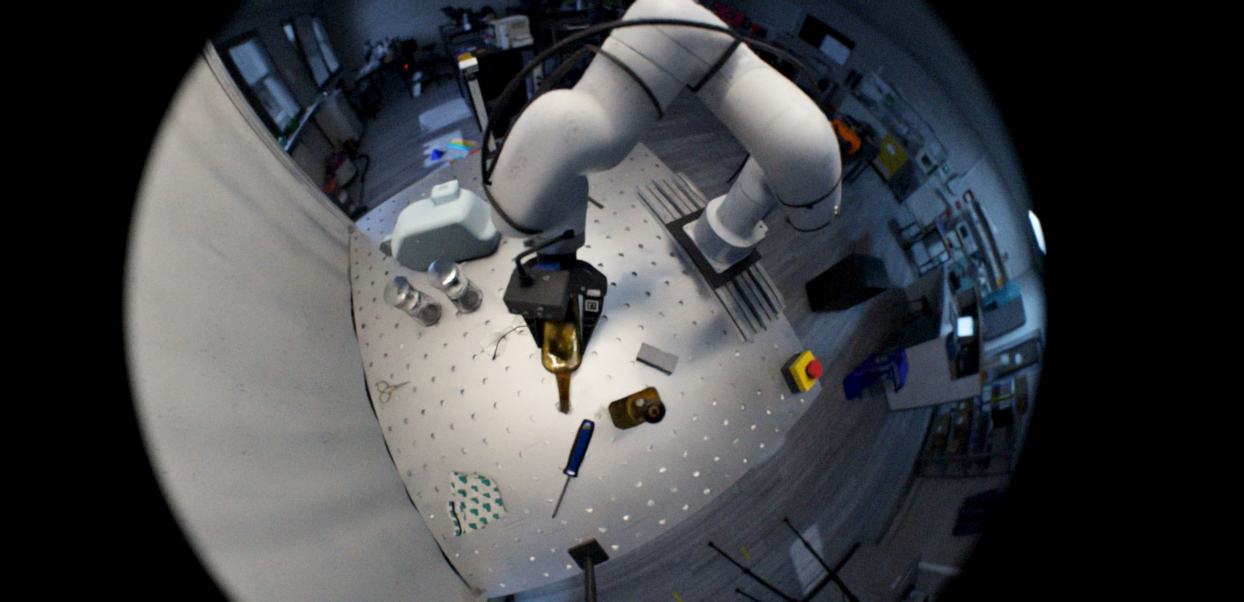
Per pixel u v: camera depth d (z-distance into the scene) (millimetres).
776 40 2719
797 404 448
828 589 529
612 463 421
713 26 95
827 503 966
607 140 188
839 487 995
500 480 404
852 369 1297
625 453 427
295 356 267
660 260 557
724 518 1029
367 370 460
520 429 439
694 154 1913
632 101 162
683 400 460
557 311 271
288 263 304
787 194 173
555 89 2090
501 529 368
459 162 667
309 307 348
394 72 2907
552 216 265
